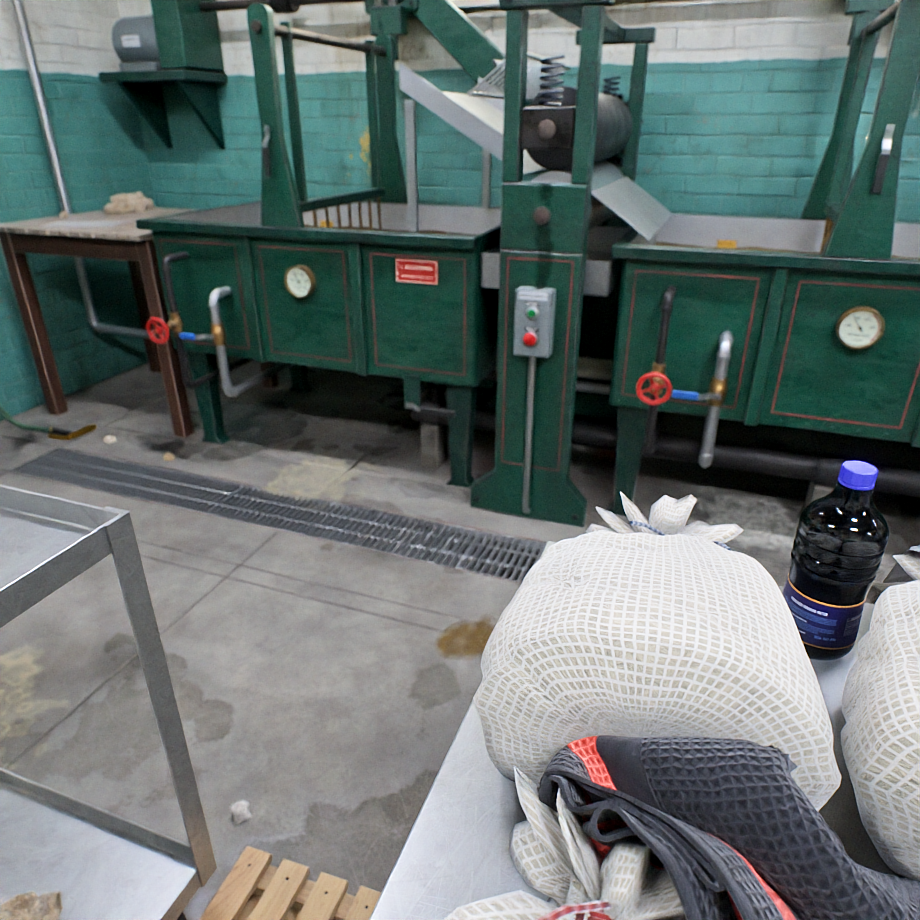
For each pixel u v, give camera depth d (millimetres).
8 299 3130
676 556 481
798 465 2237
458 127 2064
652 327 2062
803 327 1916
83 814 1189
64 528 847
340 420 3185
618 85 2806
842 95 2324
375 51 2709
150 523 2364
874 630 459
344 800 1394
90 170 3424
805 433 3043
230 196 3653
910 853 364
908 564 560
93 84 3366
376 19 2775
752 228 2573
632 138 2632
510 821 430
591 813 335
